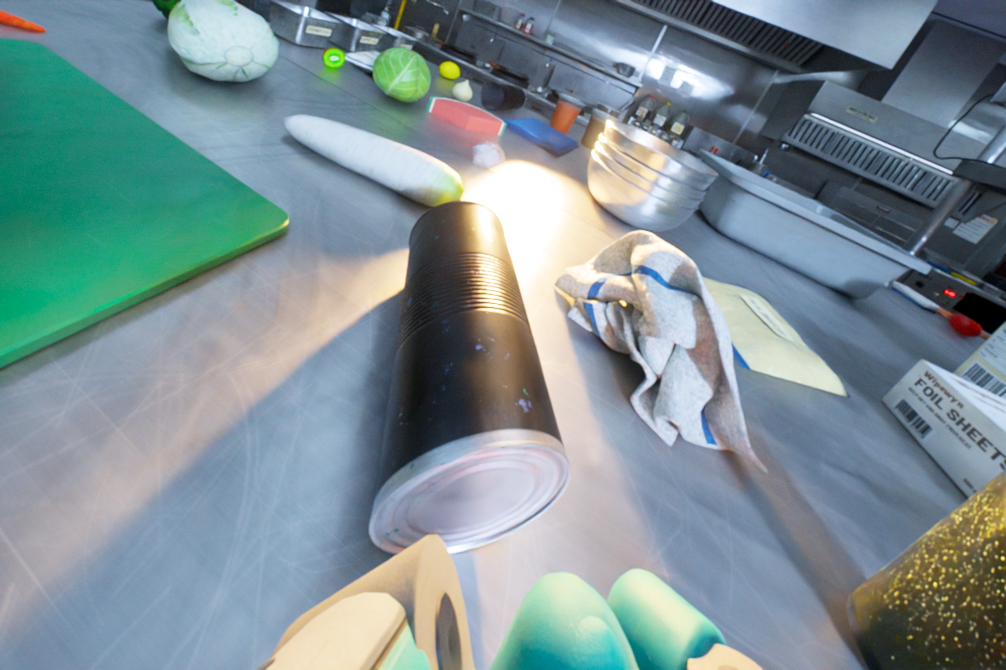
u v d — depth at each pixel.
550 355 0.304
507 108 1.219
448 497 0.144
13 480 0.130
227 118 0.444
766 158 3.284
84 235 0.218
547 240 0.498
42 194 0.231
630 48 3.518
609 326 0.342
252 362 0.204
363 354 0.237
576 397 0.274
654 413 0.274
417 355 0.179
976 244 2.871
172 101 0.427
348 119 0.606
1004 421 0.354
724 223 0.871
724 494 0.245
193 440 0.162
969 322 0.921
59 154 0.267
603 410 0.272
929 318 0.965
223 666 0.114
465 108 0.878
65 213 0.226
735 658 0.068
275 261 0.277
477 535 0.164
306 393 0.201
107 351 0.179
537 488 0.161
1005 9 2.047
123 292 0.198
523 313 0.224
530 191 0.644
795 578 0.211
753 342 0.419
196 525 0.139
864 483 0.305
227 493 0.151
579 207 0.669
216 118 0.433
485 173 0.636
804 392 0.400
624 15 3.487
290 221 0.325
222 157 0.368
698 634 0.071
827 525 0.253
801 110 2.735
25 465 0.134
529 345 0.197
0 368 0.156
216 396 0.182
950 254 2.939
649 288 0.325
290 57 0.799
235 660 0.115
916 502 0.308
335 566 0.145
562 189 0.725
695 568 0.196
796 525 0.244
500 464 0.143
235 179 0.328
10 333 0.160
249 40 0.512
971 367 0.570
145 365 0.180
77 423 0.151
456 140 0.739
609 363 0.323
